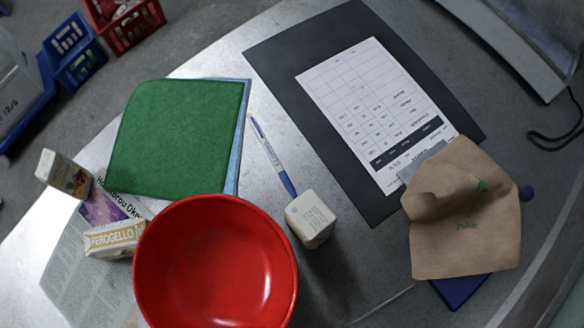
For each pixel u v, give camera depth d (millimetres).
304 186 430
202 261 393
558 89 412
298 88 470
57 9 1709
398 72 479
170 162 435
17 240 399
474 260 382
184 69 486
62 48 1490
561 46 392
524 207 419
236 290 383
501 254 381
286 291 356
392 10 523
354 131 449
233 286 384
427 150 440
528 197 366
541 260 384
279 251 372
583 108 476
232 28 1551
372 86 471
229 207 370
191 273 388
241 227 395
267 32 505
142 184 426
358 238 410
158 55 1511
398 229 413
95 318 370
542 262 380
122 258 399
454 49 500
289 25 510
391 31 504
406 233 411
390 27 507
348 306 385
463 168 390
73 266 392
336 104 461
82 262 394
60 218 414
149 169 432
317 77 475
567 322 252
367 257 403
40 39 1624
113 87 1461
